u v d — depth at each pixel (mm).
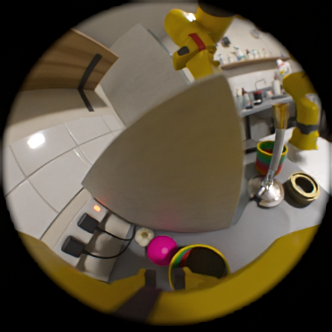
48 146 76
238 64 392
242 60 308
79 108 160
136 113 322
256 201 99
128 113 326
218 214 64
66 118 121
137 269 85
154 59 173
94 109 218
